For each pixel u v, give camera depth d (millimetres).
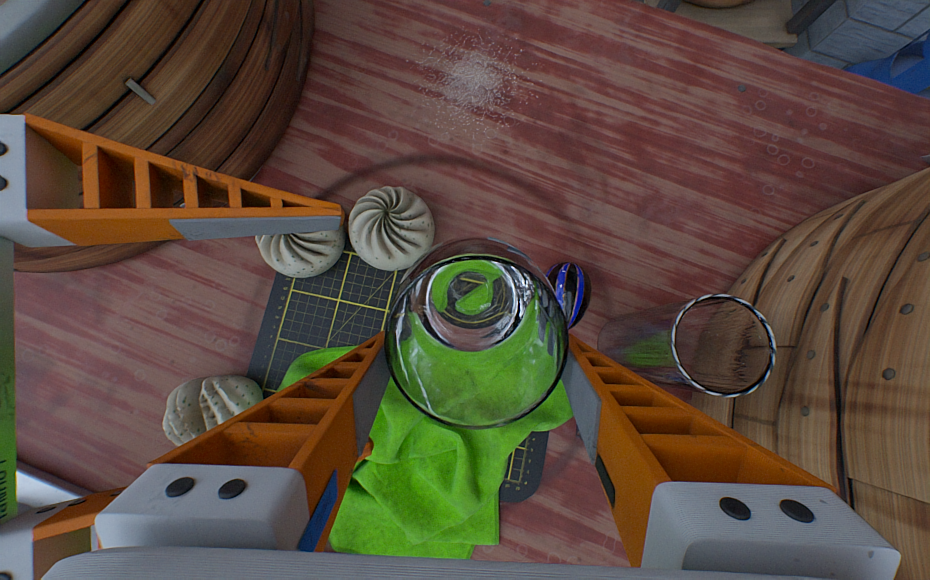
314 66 448
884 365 209
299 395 112
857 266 260
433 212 419
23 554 96
